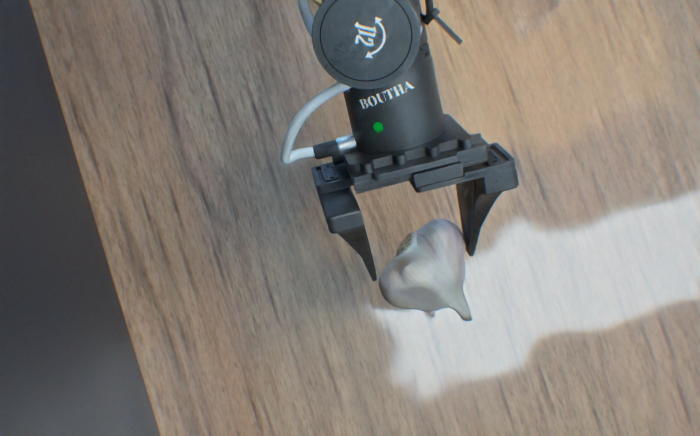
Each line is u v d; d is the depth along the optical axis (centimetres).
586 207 91.8
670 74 92.8
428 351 90.6
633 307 91.0
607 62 92.9
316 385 90.4
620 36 93.1
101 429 70.7
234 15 93.2
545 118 92.5
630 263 91.3
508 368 90.5
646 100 92.6
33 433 56.1
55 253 73.6
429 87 67.6
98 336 78.6
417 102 67.1
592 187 91.9
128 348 88.1
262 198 91.8
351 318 90.9
